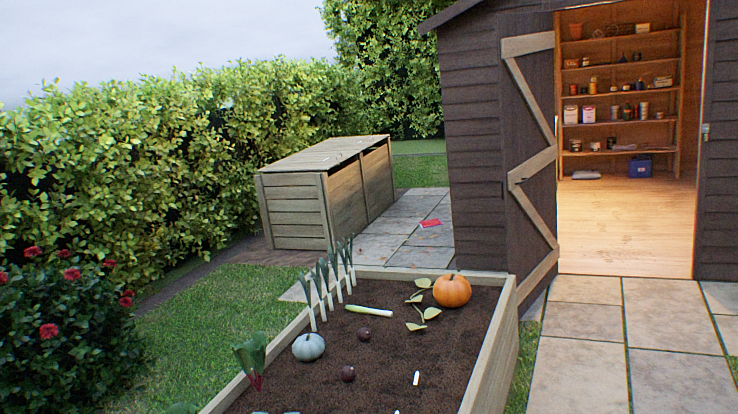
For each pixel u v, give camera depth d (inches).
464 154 163.14
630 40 241.82
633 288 148.82
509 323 114.03
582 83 255.16
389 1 390.65
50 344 113.04
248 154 256.22
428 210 242.03
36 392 109.47
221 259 215.51
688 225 186.94
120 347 132.89
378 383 93.00
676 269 156.41
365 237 217.86
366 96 421.74
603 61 248.72
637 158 247.85
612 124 254.27
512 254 131.52
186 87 228.65
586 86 254.91
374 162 240.49
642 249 172.70
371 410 86.27
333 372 97.97
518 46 122.14
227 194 219.49
